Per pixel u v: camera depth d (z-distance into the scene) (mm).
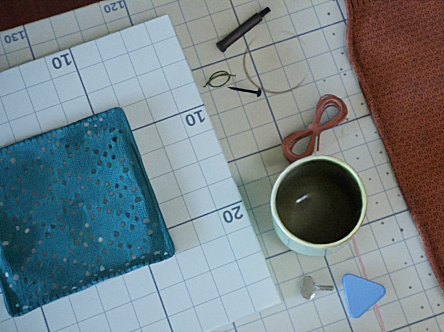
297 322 785
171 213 787
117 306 769
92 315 767
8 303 763
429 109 824
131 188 788
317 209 801
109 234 780
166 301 770
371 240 802
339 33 848
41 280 769
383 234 803
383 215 808
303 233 795
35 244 777
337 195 797
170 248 774
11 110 809
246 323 785
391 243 802
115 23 850
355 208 762
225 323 766
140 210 781
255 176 816
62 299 770
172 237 782
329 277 794
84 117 808
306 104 832
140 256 775
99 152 795
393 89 830
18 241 777
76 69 818
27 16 1703
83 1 1710
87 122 807
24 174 791
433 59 837
